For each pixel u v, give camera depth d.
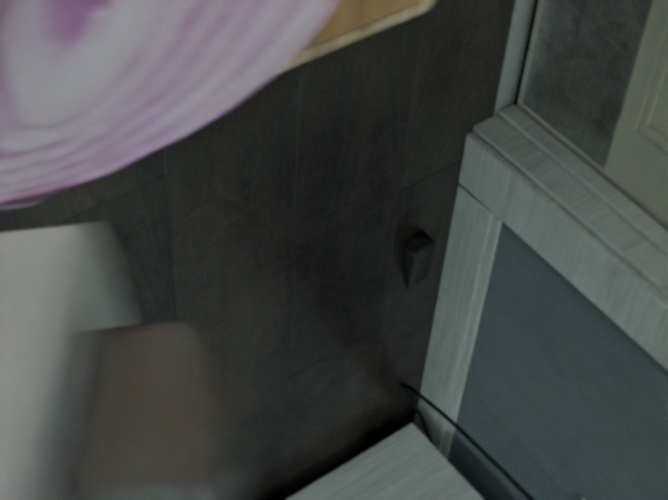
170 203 1.415
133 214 1.386
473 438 2.131
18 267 0.054
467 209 1.813
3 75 0.131
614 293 1.596
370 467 2.117
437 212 1.823
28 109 0.133
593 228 1.599
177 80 0.135
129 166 1.329
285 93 1.419
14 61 0.130
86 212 1.333
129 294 1.477
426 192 1.766
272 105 1.418
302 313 1.764
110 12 0.129
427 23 1.504
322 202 1.613
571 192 1.644
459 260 1.894
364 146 1.591
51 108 0.133
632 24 1.480
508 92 1.725
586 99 1.614
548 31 1.619
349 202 1.654
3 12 0.127
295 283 1.700
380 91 1.534
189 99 0.136
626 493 1.796
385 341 1.988
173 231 1.452
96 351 0.055
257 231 1.562
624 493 1.801
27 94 0.132
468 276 1.892
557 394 1.843
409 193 1.738
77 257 0.056
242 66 0.135
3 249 0.056
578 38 1.575
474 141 1.720
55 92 0.132
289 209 1.576
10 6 0.127
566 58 1.612
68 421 0.052
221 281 1.583
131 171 1.336
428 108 1.628
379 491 2.084
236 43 0.134
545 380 1.855
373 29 0.239
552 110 1.685
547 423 1.902
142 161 1.337
